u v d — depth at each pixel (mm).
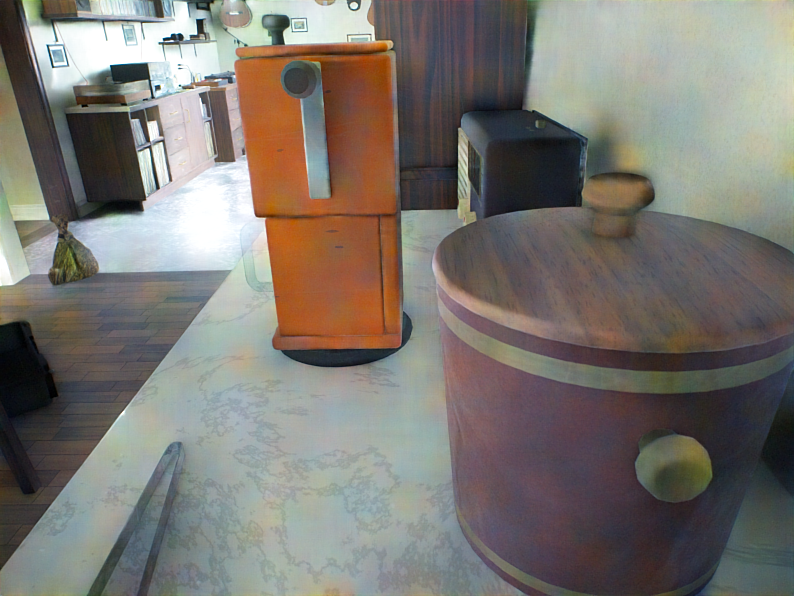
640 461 223
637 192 265
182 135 5030
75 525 363
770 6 414
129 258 3434
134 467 410
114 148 4194
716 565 301
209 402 481
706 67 507
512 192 660
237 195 4733
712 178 500
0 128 4018
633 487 249
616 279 247
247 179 5260
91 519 367
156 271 3224
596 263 259
